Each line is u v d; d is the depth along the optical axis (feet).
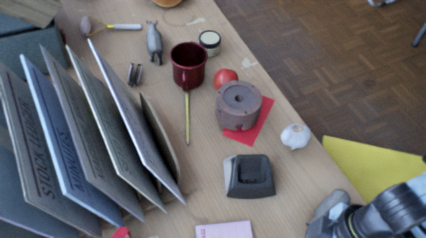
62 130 2.318
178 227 2.546
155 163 2.306
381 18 7.597
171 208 2.619
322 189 2.754
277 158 2.883
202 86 3.257
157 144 2.835
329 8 7.719
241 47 3.548
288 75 6.650
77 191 2.029
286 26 7.370
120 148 2.288
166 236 2.508
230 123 2.858
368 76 6.710
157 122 2.595
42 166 2.140
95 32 3.503
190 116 3.071
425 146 5.929
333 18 7.551
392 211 1.617
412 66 6.886
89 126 2.431
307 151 2.931
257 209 2.643
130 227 2.533
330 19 7.531
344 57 6.953
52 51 3.074
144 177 2.474
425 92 6.550
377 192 3.242
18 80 2.498
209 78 3.313
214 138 2.960
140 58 3.409
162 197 2.618
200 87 3.250
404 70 6.823
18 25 2.885
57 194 2.129
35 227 2.030
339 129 6.039
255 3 7.721
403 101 6.420
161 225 2.548
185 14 3.774
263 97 3.217
